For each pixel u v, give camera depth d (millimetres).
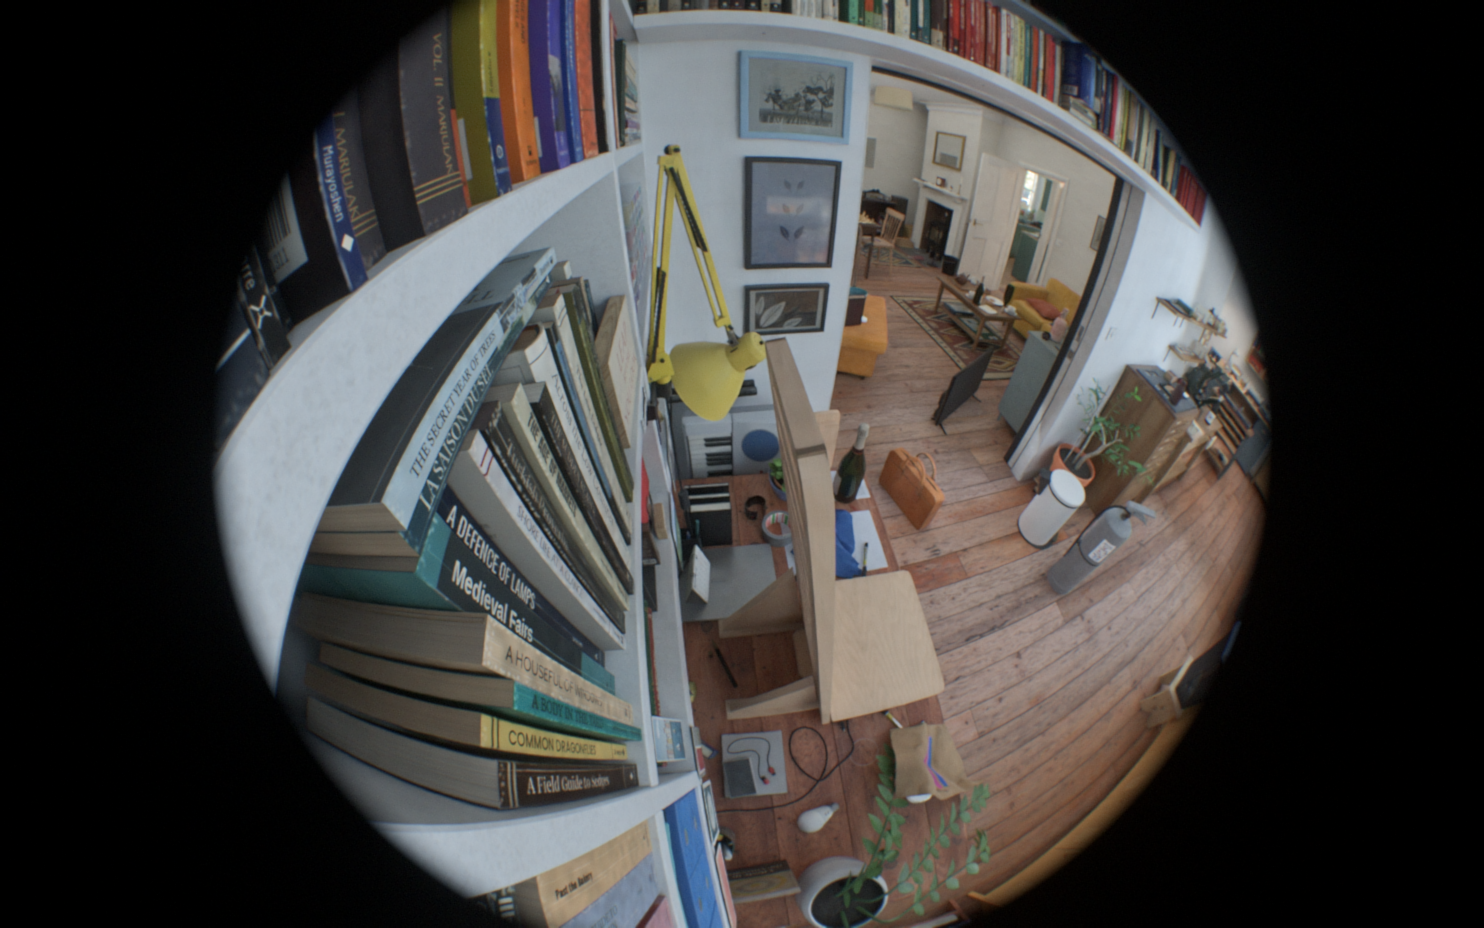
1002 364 3270
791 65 637
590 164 259
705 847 340
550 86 149
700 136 770
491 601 131
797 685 612
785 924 373
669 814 263
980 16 384
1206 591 1300
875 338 2630
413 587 94
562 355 219
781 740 736
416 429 89
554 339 206
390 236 76
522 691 105
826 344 1294
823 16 447
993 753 1121
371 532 76
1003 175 3448
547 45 126
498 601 136
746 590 1022
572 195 216
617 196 398
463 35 59
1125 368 1639
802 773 685
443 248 82
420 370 113
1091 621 1478
